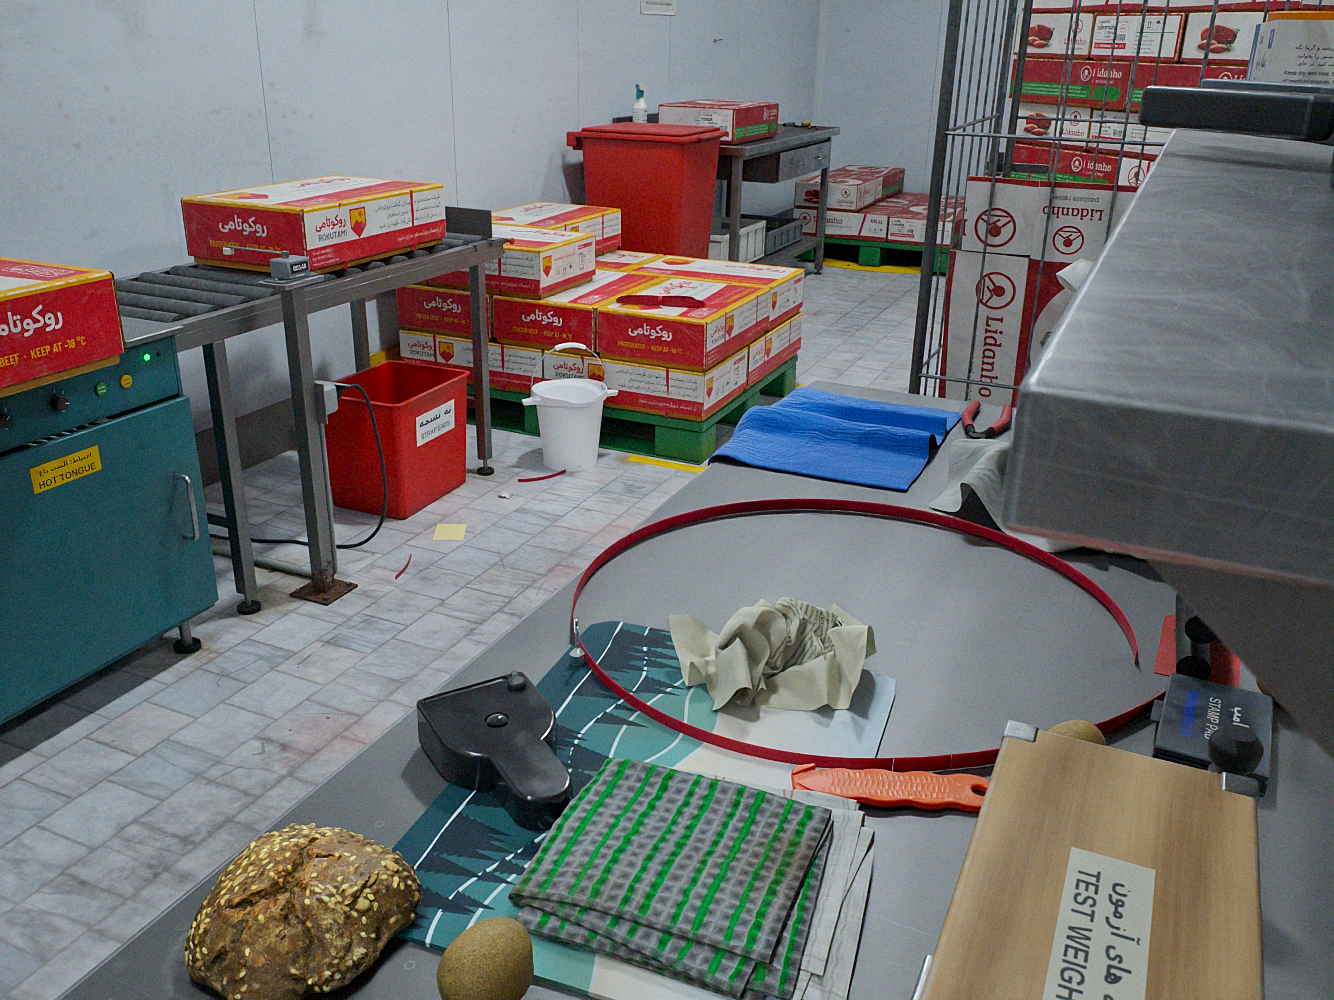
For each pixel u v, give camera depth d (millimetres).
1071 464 198
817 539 1106
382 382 3559
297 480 3596
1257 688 865
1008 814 513
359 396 3461
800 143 5973
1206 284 275
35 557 2143
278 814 2072
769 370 4247
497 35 4524
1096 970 427
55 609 2204
